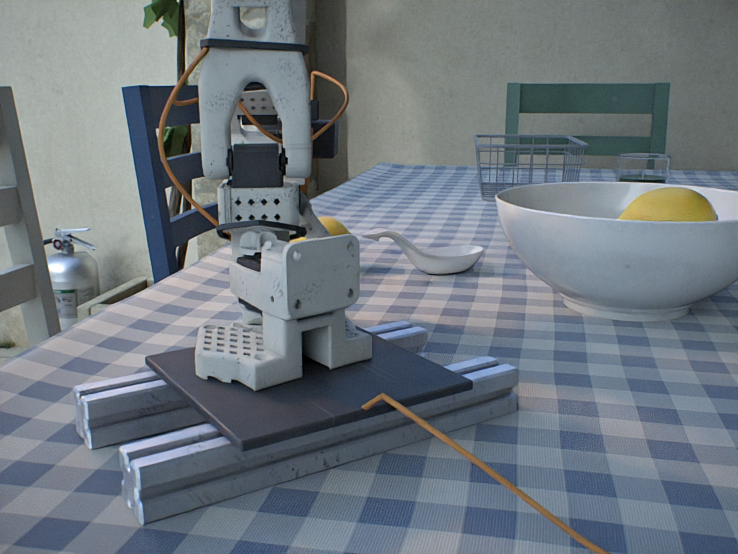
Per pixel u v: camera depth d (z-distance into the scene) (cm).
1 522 37.9
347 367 48.0
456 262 85.0
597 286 65.8
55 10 258.7
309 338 48.6
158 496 37.8
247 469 40.4
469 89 237.5
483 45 233.6
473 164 242.6
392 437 44.9
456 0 232.2
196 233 157.6
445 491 40.7
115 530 37.2
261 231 49.5
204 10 218.1
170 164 146.4
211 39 48.0
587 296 68.3
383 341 52.7
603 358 60.1
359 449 43.7
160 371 47.6
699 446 45.6
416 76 239.8
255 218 50.8
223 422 40.3
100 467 43.3
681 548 35.7
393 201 138.1
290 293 43.3
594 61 228.3
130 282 264.7
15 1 260.9
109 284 279.1
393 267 89.4
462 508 39.1
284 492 40.6
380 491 40.7
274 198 50.6
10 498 40.1
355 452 43.6
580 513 38.6
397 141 245.8
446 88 238.8
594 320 69.6
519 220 67.8
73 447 45.6
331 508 39.1
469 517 38.3
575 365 58.6
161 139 51.1
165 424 47.3
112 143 265.9
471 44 234.3
